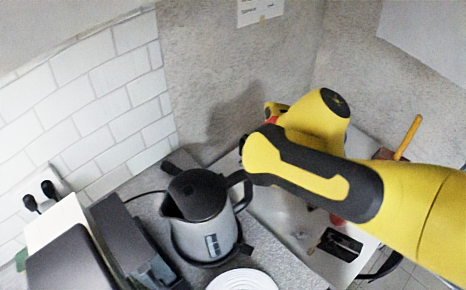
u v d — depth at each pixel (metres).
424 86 0.780
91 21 0.173
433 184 0.189
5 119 0.364
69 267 0.312
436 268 0.165
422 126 0.866
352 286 1.272
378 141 1.099
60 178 0.548
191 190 0.454
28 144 0.438
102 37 0.454
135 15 0.480
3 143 0.381
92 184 0.651
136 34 0.510
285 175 0.325
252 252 0.572
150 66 0.589
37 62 0.367
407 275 1.255
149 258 0.383
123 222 0.426
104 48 0.473
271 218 0.842
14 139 0.400
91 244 0.351
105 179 0.679
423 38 0.579
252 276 0.515
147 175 0.766
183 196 0.468
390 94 0.933
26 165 0.452
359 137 1.091
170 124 0.749
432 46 0.567
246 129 1.075
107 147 0.627
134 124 0.653
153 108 0.670
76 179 0.599
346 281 0.674
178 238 0.519
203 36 0.651
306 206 0.869
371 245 0.750
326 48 1.074
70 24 0.159
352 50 0.974
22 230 0.510
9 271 0.500
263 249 0.613
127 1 0.185
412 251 0.191
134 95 0.603
